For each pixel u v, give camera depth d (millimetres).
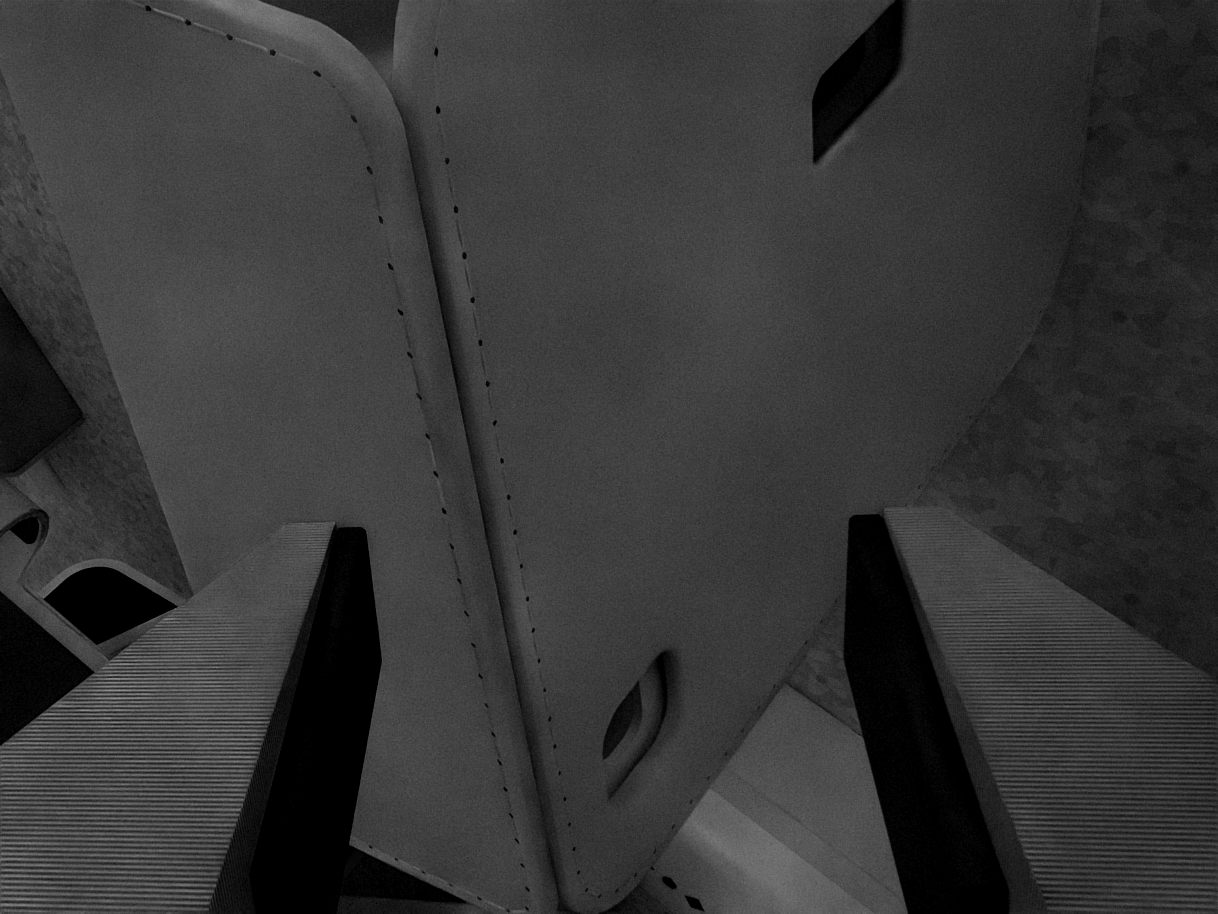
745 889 297
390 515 128
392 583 134
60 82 122
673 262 134
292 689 87
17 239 430
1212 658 252
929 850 75
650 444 140
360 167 104
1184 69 200
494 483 122
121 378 146
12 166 408
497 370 118
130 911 68
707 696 167
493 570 128
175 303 130
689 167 131
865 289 168
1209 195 208
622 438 136
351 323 115
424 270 108
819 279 158
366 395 120
